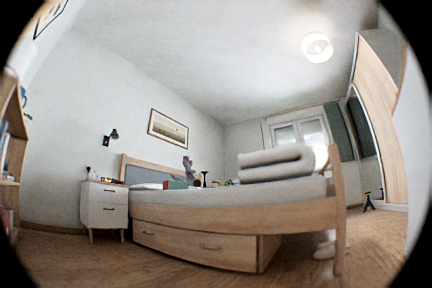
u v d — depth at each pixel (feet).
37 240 1.818
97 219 3.575
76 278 1.325
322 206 2.082
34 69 2.475
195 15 4.875
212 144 12.562
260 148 12.295
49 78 3.353
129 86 6.798
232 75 8.474
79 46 4.344
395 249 1.118
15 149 1.815
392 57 2.386
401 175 2.910
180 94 10.051
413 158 0.939
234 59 7.312
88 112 4.915
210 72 8.238
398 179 3.121
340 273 1.484
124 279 1.880
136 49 6.204
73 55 4.161
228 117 13.148
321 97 9.802
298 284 1.667
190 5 4.401
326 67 6.979
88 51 4.786
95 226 3.451
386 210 3.774
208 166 11.497
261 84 9.135
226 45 6.458
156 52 6.599
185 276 2.394
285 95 10.046
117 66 6.216
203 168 10.927
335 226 1.855
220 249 2.797
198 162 10.575
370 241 2.087
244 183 3.324
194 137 10.717
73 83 4.313
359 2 2.480
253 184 3.046
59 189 3.538
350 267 1.529
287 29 5.232
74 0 2.000
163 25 5.188
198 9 4.606
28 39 0.780
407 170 1.186
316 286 1.435
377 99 4.057
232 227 2.826
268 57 7.025
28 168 2.635
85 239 3.441
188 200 3.670
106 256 2.692
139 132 7.029
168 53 6.758
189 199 3.662
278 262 2.774
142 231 4.158
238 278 2.280
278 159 3.008
